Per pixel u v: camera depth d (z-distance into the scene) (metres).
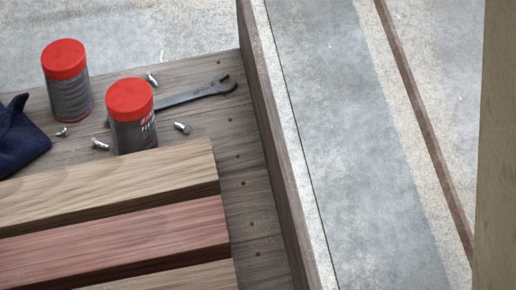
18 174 1.969
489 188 1.258
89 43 3.184
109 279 1.774
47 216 1.840
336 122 2.896
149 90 1.930
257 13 3.216
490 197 1.259
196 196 1.875
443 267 2.571
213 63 2.122
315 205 2.723
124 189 1.866
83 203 1.853
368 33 3.123
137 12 3.259
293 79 3.014
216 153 1.967
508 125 1.160
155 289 1.725
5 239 1.814
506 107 1.158
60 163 1.979
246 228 1.849
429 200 2.706
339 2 3.212
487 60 1.200
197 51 3.127
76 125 2.040
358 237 2.640
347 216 2.685
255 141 1.979
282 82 3.018
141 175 1.884
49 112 2.067
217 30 3.180
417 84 2.974
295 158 2.830
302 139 2.865
